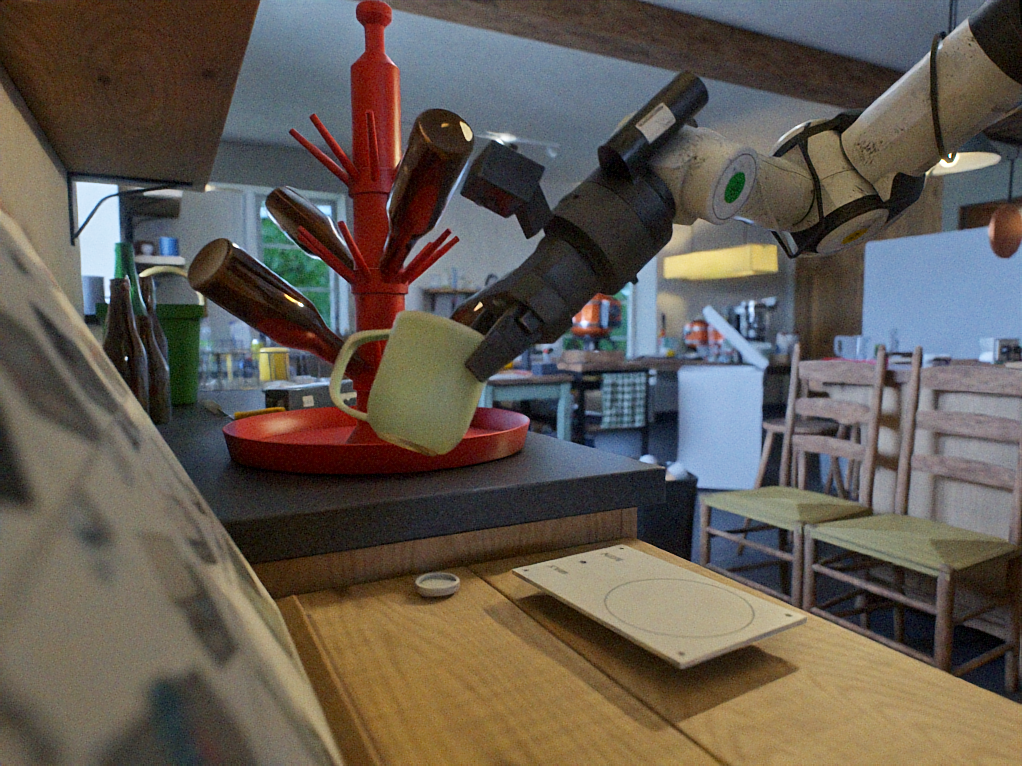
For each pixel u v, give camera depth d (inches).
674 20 132.81
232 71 32.11
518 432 31.71
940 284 184.34
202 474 27.98
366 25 32.51
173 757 4.63
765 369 174.01
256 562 21.66
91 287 73.55
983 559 71.72
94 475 7.57
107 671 4.45
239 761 6.08
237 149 224.75
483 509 25.23
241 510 22.27
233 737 6.38
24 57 30.38
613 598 19.63
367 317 32.86
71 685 3.82
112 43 28.96
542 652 18.18
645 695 16.01
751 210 25.77
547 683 16.58
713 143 21.28
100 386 12.44
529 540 26.46
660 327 310.89
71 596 4.66
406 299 242.29
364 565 23.49
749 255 249.21
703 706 15.53
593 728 14.69
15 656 3.43
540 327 20.15
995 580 83.69
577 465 29.53
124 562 6.52
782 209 26.84
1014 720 14.92
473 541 25.35
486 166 19.93
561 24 121.79
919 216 283.28
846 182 27.72
